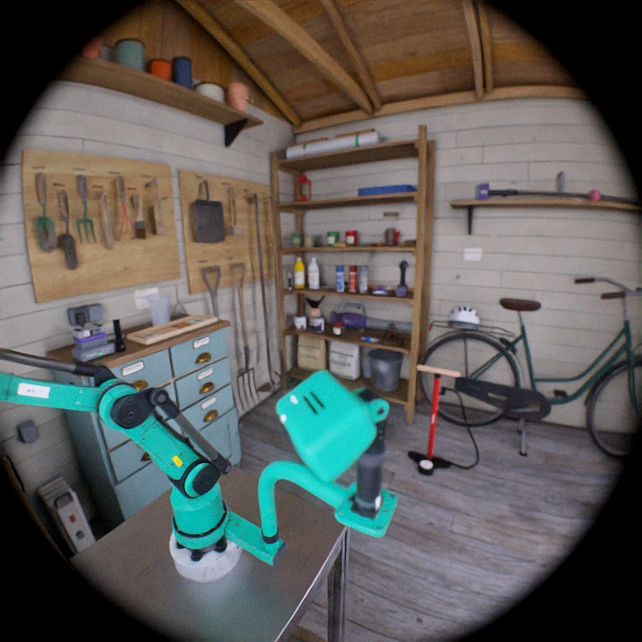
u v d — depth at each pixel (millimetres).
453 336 2022
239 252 2176
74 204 1219
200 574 503
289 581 519
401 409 2440
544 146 1778
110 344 1157
